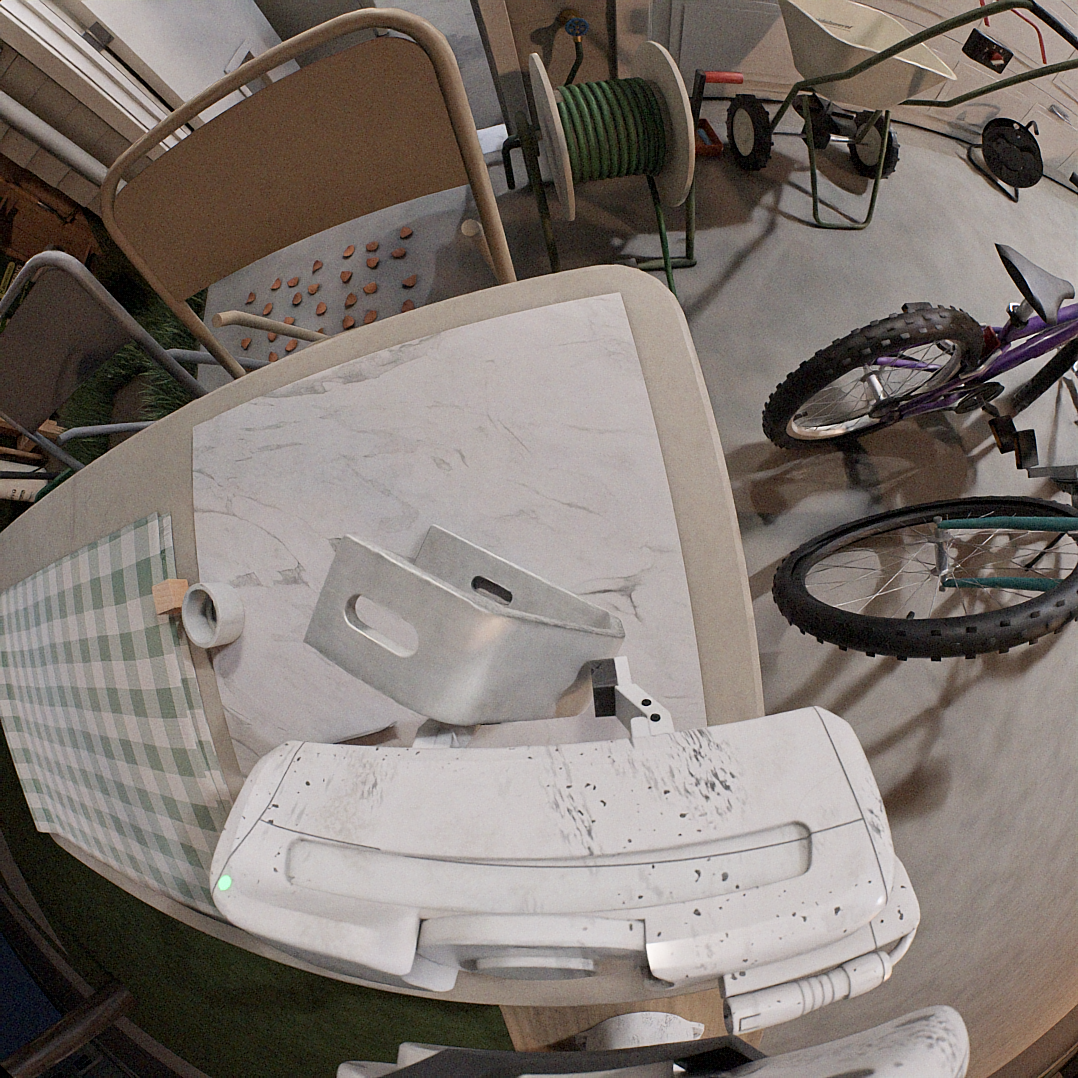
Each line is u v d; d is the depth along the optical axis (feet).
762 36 2.294
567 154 2.060
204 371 3.926
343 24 0.611
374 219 3.740
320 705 0.953
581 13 2.020
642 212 3.387
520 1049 1.267
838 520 3.065
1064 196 2.477
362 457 0.967
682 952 0.221
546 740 0.883
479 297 0.964
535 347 0.928
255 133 0.863
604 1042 1.115
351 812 0.358
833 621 1.753
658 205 2.824
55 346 1.211
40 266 0.845
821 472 3.101
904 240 3.031
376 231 3.723
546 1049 1.252
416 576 0.421
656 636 0.867
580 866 0.307
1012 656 2.707
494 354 0.939
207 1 1.433
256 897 0.247
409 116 0.954
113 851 1.077
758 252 3.237
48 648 1.161
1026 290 1.109
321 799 0.371
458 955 0.249
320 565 0.968
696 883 0.275
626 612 0.877
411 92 0.879
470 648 0.421
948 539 1.882
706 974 0.208
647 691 0.863
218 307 3.970
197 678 1.024
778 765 0.348
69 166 1.555
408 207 3.695
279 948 0.244
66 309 1.097
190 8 1.299
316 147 0.979
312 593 0.967
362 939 0.223
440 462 0.941
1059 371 1.806
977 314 2.890
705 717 0.844
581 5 1.934
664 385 0.900
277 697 0.970
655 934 0.237
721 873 0.278
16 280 0.808
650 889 0.279
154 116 1.793
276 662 0.974
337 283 3.737
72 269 0.959
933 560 2.919
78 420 3.978
